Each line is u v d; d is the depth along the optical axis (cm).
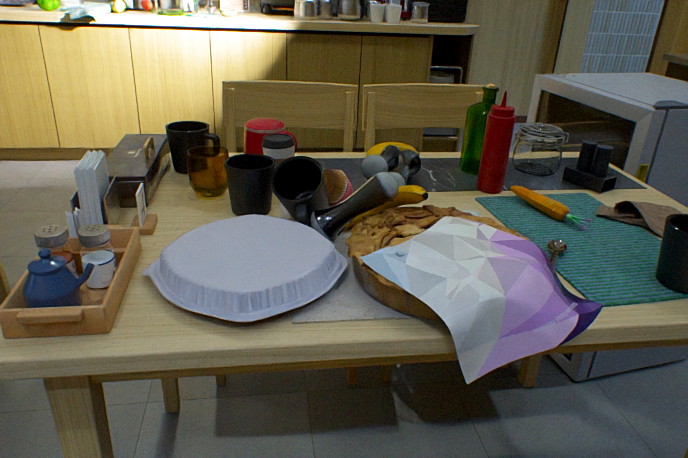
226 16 312.7
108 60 303.3
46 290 65.2
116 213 93.1
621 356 170.5
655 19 429.0
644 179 141.4
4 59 295.4
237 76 317.3
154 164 107.2
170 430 146.1
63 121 313.6
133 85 310.9
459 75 364.7
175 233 92.0
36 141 316.1
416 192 90.1
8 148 322.2
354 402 158.7
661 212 104.9
